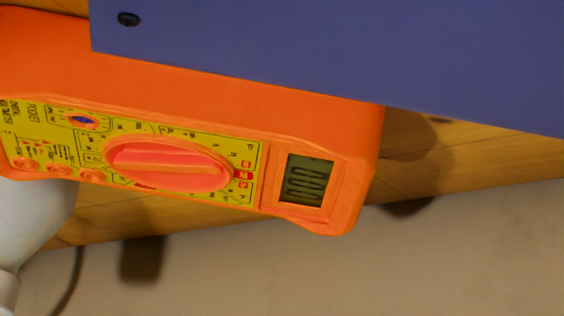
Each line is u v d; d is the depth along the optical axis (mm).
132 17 334
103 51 357
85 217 664
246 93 464
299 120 461
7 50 461
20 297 735
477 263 551
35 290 729
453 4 306
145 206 636
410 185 563
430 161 537
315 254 610
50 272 726
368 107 466
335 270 598
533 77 332
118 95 460
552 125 355
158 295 665
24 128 486
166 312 657
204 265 652
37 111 470
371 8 314
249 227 643
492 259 547
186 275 658
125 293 681
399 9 312
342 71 346
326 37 330
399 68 339
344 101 464
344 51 336
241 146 470
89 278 704
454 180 551
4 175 524
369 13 316
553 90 337
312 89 358
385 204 595
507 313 532
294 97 464
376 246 589
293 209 521
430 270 565
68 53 464
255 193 510
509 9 304
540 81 334
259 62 348
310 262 610
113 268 694
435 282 561
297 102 464
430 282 563
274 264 623
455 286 554
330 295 595
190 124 461
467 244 558
